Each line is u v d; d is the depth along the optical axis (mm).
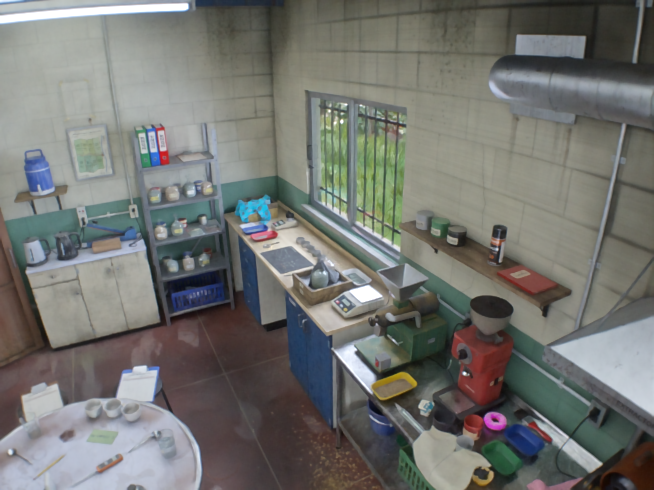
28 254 3461
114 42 3461
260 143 4378
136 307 4005
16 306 3635
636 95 1035
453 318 2491
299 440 2968
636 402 1008
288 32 3658
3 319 3563
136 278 3907
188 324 4260
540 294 1722
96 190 3835
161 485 1644
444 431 1935
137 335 4091
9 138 3353
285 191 4471
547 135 1707
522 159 1846
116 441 1839
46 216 3711
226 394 3383
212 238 4519
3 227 3382
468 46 1970
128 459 1753
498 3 1760
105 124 3657
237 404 3285
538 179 1793
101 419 1954
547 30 1589
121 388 2541
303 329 2906
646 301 1338
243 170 4403
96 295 3791
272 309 4074
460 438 1864
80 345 3937
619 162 1448
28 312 3708
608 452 1696
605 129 1479
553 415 1946
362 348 2515
